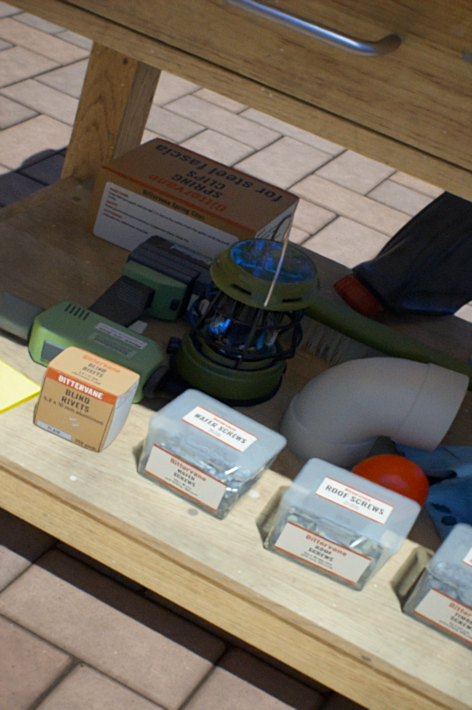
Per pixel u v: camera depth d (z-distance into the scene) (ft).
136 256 4.030
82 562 3.981
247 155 6.986
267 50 2.204
